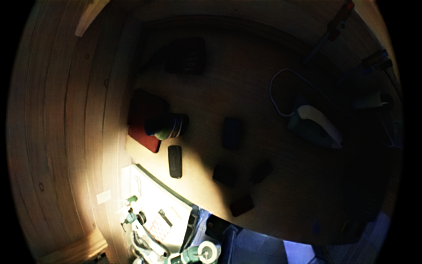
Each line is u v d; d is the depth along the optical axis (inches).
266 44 14.84
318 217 12.13
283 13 9.18
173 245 25.93
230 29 16.57
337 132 7.55
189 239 39.56
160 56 20.18
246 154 16.81
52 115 7.22
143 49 23.14
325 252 24.35
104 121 19.30
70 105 10.81
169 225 23.65
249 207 14.77
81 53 10.24
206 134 18.74
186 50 18.92
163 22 18.91
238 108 16.95
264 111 15.69
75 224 11.46
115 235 25.02
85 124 14.81
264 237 48.01
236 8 12.37
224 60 17.25
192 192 20.03
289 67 13.88
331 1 2.97
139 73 23.56
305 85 13.12
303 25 8.63
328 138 9.86
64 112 9.82
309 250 23.43
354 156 8.96
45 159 5.90
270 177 15.65
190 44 17.24
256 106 16.05
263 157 15.97
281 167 15.04
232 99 17.18
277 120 15.08
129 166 28.59
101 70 15.57
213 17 15.09
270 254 46.36
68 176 11.54
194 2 13.40
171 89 20.60
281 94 14.66
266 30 13.07
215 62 17.74
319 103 12.33
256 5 10.38
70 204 11.08
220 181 16.11
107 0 2.32
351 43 3.92
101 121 18.54
